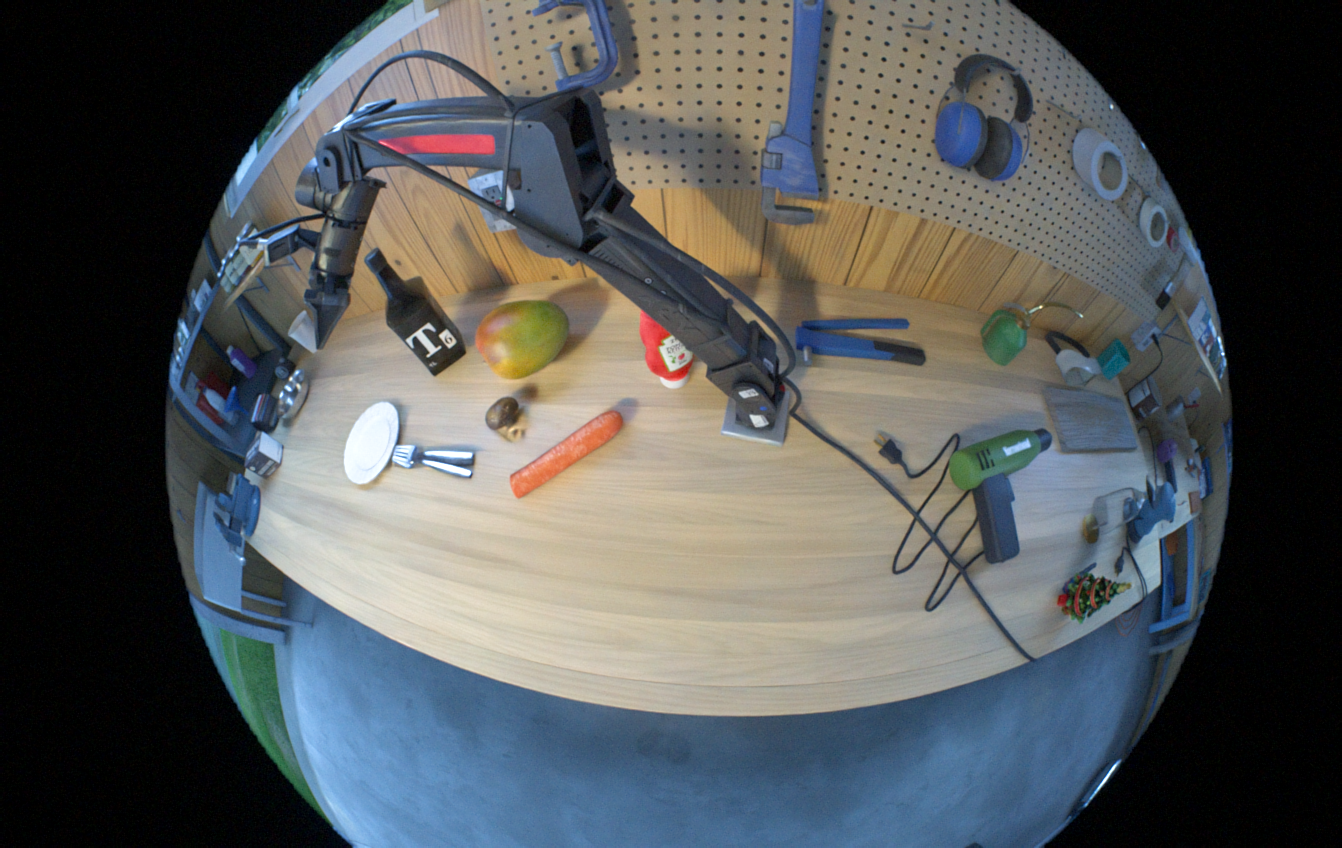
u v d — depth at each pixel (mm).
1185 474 471
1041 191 318
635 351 581
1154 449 531
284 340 717
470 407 547
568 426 528
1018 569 410
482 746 955
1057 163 257
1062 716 808
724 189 487
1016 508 451
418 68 216
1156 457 519
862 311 615
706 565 444
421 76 232
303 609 1095
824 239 555
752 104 335
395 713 956
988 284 560
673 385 540
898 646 386
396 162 168
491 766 917
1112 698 712
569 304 633
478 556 446
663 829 837
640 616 418
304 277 516
